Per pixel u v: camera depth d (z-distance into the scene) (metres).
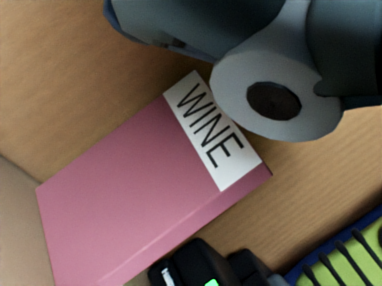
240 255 0.304
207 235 0.309
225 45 0.102
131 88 0.225
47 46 0.198
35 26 0.191
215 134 0.196
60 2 0.190
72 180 0.221
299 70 0.097
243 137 0.189
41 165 0.231
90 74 0.213
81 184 0.217
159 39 0.106
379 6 0.091
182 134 0.205
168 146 0.205
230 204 0.184
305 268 0.292
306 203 0.331
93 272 0.186
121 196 0.201
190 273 0.269
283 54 0.096
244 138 0.188
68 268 0.193
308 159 0.303
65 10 0.192
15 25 0.188
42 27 0.193
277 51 0.096
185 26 0.101
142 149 0.211
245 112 0.112
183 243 0.304
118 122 0.233
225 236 0.316
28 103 0.210
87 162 0.223
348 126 0.298
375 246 0.283
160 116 0.218
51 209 0.217
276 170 0.297
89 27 0.200
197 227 0.184
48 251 0.203
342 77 0.095
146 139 0.214
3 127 0.212
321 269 0.289
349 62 0.093
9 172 0.220
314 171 0.312
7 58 0.195
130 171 0.207
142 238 0.184
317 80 0.098
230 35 0.101
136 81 0.224
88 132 0.230
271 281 0.292
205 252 0.272
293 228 0.344
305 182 0.316
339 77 0.095
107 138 0.226
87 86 0.216
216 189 0.181
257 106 0.108
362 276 0.278
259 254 0.346
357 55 0.092
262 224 0.325
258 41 0.099
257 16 0.100
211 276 0.264
